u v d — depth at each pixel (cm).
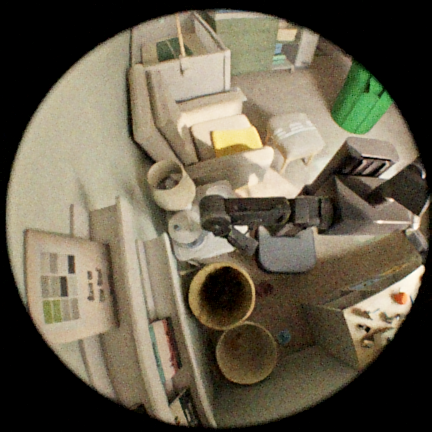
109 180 58.5
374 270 154.3
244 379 110.7
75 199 38.8
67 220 34.6
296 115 168.4
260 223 57.5
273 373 118.0
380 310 89.3
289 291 152.8
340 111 198.2
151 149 95.1
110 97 76.0
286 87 239.6
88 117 52.5
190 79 139.5
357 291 119.6
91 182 47.2
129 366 30.2
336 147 201.6
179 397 47.6
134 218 71.8
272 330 143.0
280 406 79.0
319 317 121.5
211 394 99.1
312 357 121.7
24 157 25.5
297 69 252.8
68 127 40.9
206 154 150.0
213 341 142.0
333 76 250.2
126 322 33.0
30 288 20.6
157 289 65.1
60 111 38.0
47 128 32.7
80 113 47.8
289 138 158.9
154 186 99.7
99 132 58.5
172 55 174.4
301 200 55.0
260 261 138.2
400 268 130.3
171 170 99.3
